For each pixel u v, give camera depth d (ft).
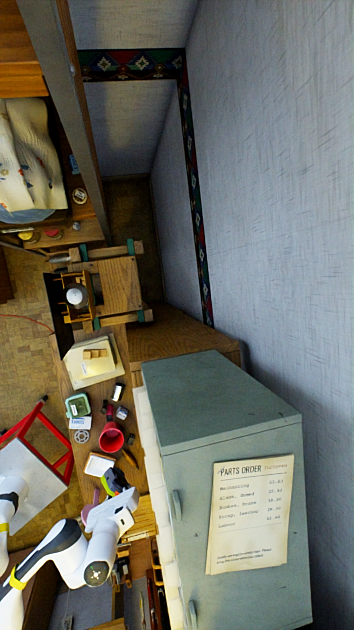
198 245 3.165
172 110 3.345
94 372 3.761
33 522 6.554
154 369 1.877
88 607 6.281
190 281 3.787
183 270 4.095
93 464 4.170
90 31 2.294
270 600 1.225
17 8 0.740
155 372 1.816
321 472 1.552
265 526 1.150
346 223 1.125
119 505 3.127
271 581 1.210
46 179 2.093
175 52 2.643
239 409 1.207
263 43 1.463
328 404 1.405
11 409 6.085
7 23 0.741
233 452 1.080
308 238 1.358
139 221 5.987
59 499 6.586
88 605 6.320
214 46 2.015
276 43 1.365
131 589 6.518
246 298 2.148
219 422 1.129
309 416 1.580
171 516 1.075
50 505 6.568
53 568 6.697
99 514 3.186
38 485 4.676
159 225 5.539
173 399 1.393
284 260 1.582
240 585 1.183
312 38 1.147
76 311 3.082
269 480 1.119
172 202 4.106
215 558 1.128
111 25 2.268
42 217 2.334
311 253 1.354
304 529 1.200
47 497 4.735
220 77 1.998
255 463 1.093
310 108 1.216
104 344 3.729
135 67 2.758
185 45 2.577
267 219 1.687
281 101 1.395
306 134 1.264
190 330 2.830
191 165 2.961
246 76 1.669
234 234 2.180
